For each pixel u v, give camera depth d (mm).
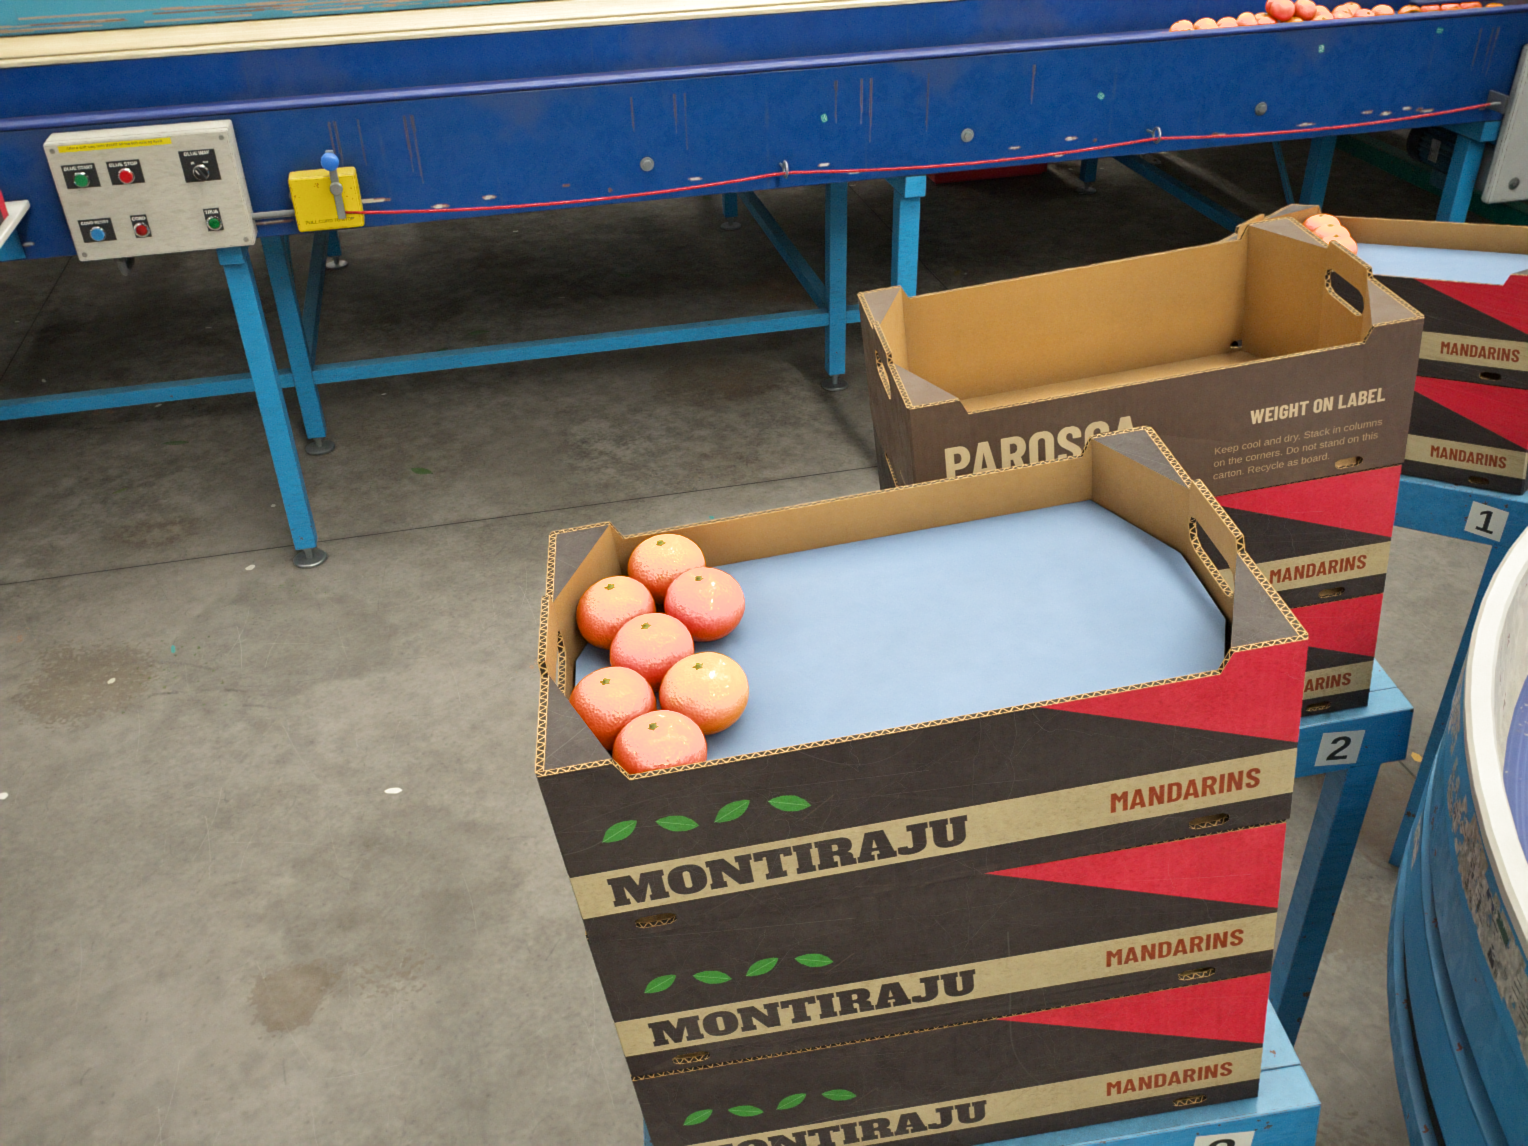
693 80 2774
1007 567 1058
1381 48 3090
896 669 973
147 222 2601
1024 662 958
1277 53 3038
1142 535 1068
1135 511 1079
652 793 862
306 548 3182
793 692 968
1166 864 947
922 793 886
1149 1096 1097
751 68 2785
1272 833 939
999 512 1122
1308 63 3068
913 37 3388
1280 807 928
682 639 973
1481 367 1884
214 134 2545
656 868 899
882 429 1503
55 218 2635
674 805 870
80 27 3183
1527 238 2045
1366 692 1520
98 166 2529
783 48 3329
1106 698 857
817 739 922
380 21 3228
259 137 2641
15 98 3002
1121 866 945
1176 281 1541
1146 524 1073
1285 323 1522
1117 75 2979
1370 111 3169
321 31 3144
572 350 3702
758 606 1064
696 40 3271
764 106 2836
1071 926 975
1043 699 922
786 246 4285
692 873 905
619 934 930
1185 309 1562
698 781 861
